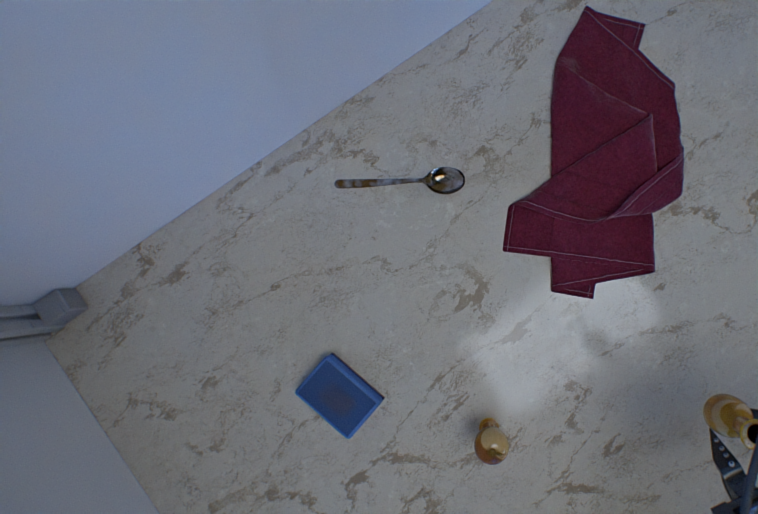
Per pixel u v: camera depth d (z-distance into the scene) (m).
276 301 0.720
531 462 0.710
